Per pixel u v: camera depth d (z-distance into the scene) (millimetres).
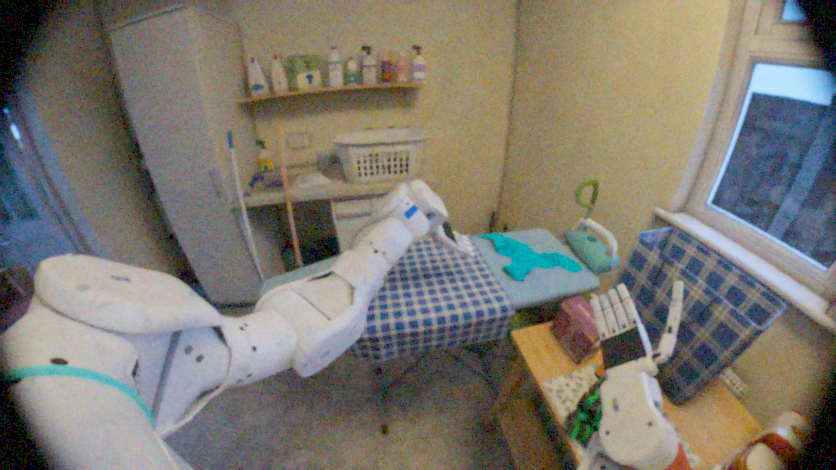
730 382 491
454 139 1962
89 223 1048
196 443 891
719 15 439
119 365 88
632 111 885
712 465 321
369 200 1474
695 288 447
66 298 80
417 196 541
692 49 563
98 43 943
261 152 1593
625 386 259
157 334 127
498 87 1798
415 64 1503
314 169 1749
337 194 1385
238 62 1318
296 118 1659
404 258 885
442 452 1006
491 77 1750
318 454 967
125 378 88
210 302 1768
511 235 1017
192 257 1422
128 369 94
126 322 104
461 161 2067
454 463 959
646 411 216
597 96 1059
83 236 1071
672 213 784
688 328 459
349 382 1324
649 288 583
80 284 90
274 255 1850
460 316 663
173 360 157
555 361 650
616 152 1018
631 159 941
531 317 1467
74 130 901
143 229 1534
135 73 830
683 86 637
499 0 1452
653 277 570
